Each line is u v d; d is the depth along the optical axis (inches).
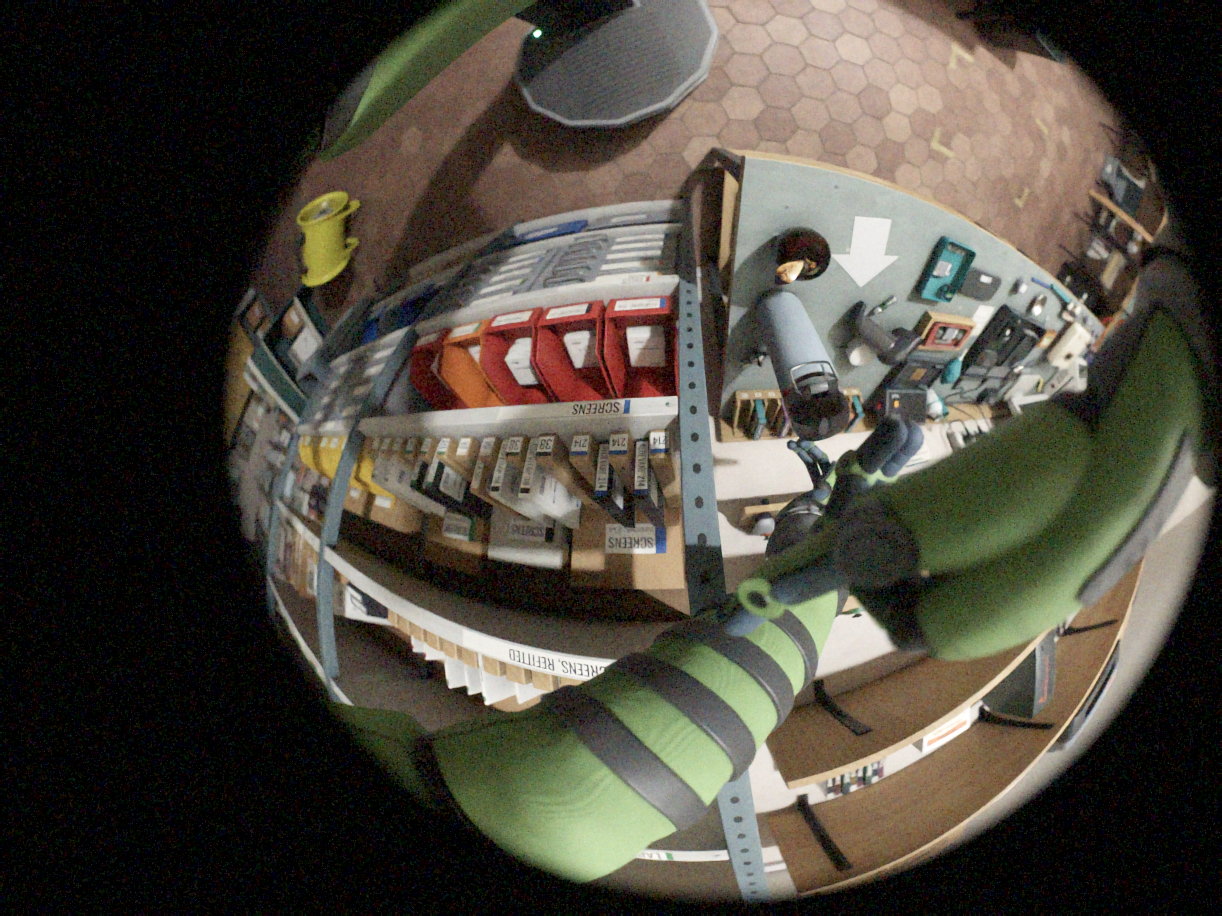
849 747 7.19
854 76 19.19
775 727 2.91
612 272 22.93
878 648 17.67
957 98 16.26
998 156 23.12
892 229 13.90
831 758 6.59
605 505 13.71
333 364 14.45
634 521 18.34
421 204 23.14
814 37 13.89
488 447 12.85
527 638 7.84
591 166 31.09
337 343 16.30
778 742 9.57
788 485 27.37
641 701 2.44
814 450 15.76
